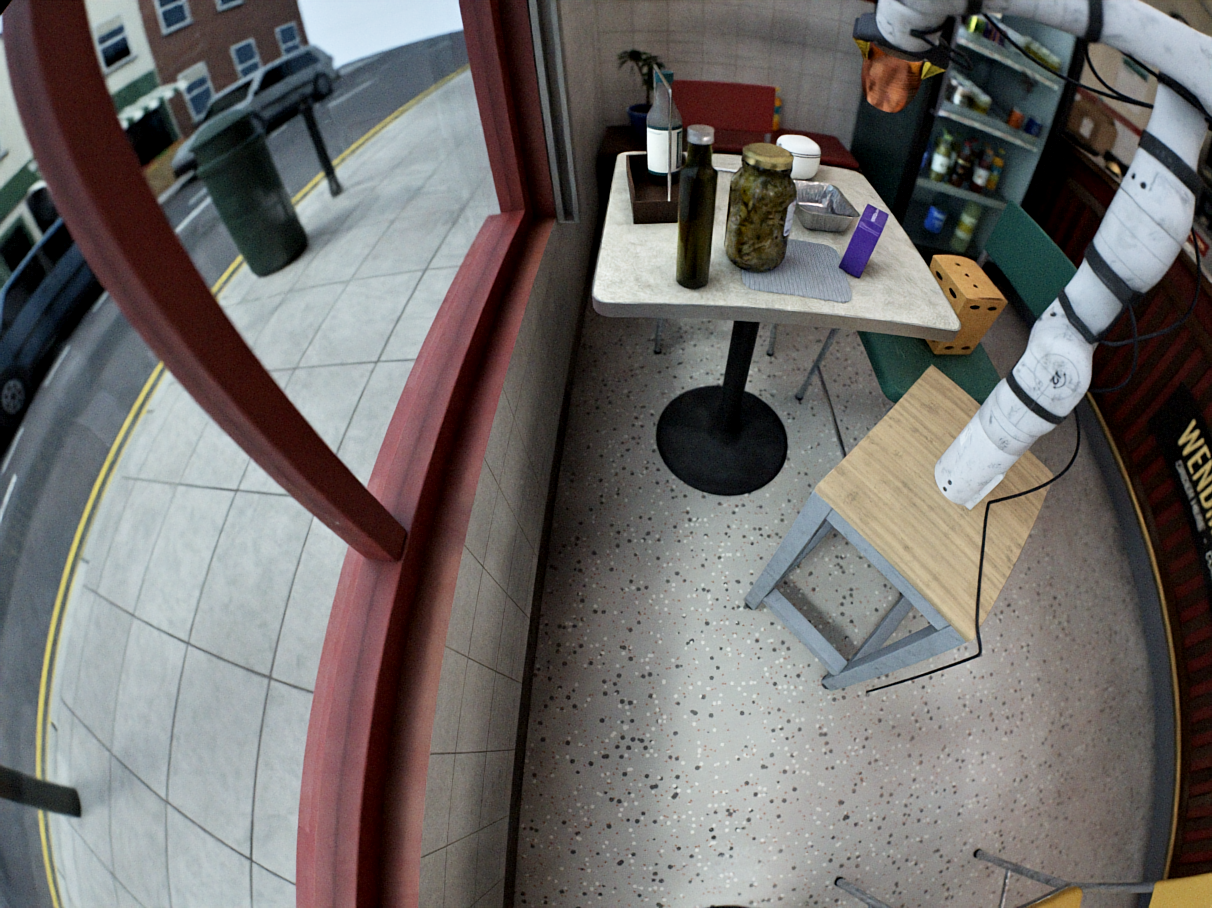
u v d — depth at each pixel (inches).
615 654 43.05
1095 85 37.85
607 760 37.62
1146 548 37.27
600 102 70.30
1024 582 42.86
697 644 43.20
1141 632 35.46
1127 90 33.17
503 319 36.58
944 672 39.01
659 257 27.82
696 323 66.64
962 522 23.37
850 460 26.01
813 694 39.67
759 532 49.11
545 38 29.98
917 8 8.06
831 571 46.23
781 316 25.27
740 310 25.23
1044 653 37.81
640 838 33.45
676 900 29.83
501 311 37.16
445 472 28.90
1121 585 39.86
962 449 22.13
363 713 18.92
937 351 36.53
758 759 36.83
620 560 48.21
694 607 45.20
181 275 8.67
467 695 25.77
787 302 25.22
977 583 21.31
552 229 44.45
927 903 25.54
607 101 70.09
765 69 61.64
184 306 9.04
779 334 65.07
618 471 53.88
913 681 39.04
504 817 30.53
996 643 39.65
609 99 69.73
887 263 27.72
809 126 69.89
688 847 32.74
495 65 29.41
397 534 23.14
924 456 25.91
